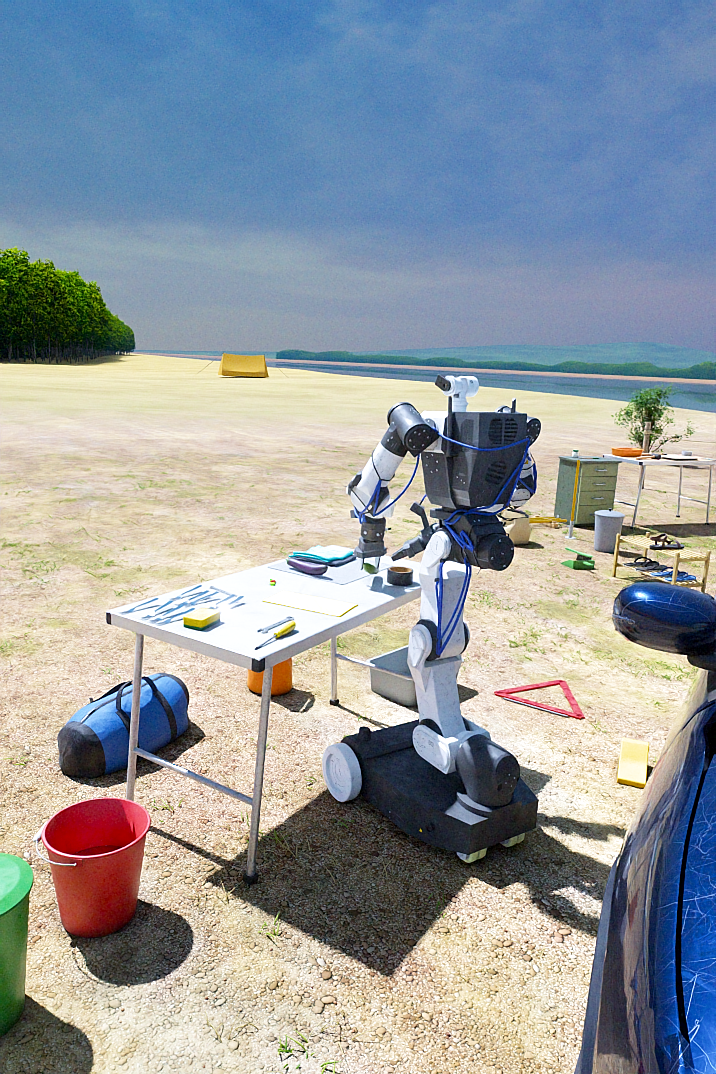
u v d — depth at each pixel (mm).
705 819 1105
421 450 2338
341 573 2999
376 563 2879
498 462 2359
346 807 2730
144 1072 1685
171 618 2368
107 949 2027
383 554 2842
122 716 2916
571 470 7946
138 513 7550
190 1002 1874
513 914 2234
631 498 10033
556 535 7502
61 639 4174
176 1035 1781
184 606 2518
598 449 16496
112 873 2016
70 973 1943
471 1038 1813
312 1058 1740
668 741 1480
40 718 3272
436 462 2420
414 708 3548
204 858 2414
